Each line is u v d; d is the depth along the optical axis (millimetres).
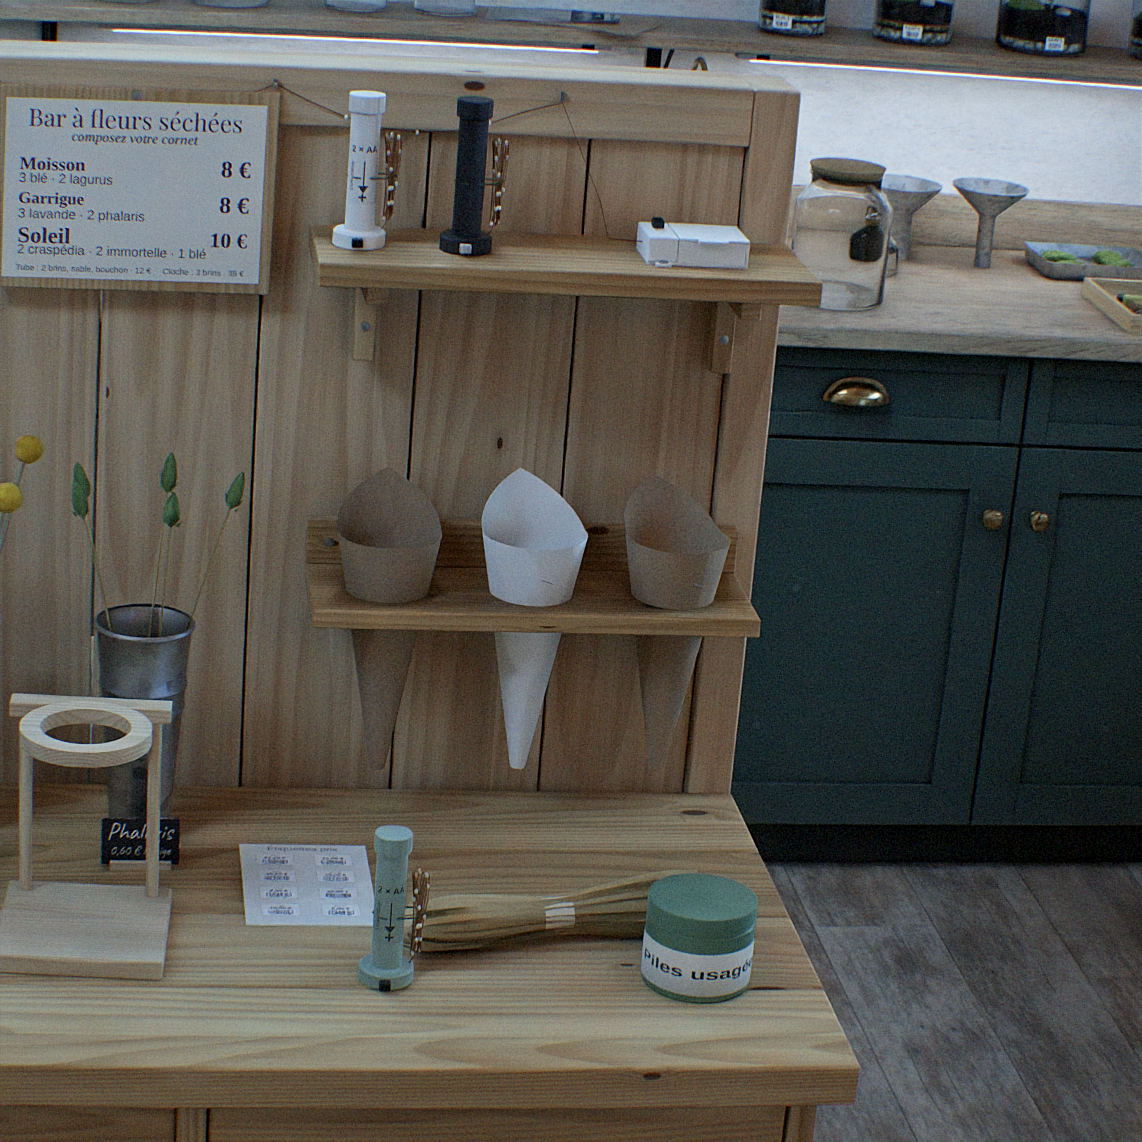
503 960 2209
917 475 4354
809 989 2206
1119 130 4790
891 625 4443
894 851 4641
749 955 2178
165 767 2330
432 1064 2045
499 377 2403
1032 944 4397
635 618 2349
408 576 2326
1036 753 4559
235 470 2397
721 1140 2134
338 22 4326
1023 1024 4143
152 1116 2059
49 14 4255
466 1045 2076
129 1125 2059
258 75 2272
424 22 4347
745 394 2428
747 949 2172
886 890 4546
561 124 2323
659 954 2166
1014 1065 4022
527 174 2346
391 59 2336
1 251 2281
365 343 2342
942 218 4780
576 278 2231
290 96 2282
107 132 2260
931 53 4481
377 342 2377
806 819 4529
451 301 2374
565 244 2317
